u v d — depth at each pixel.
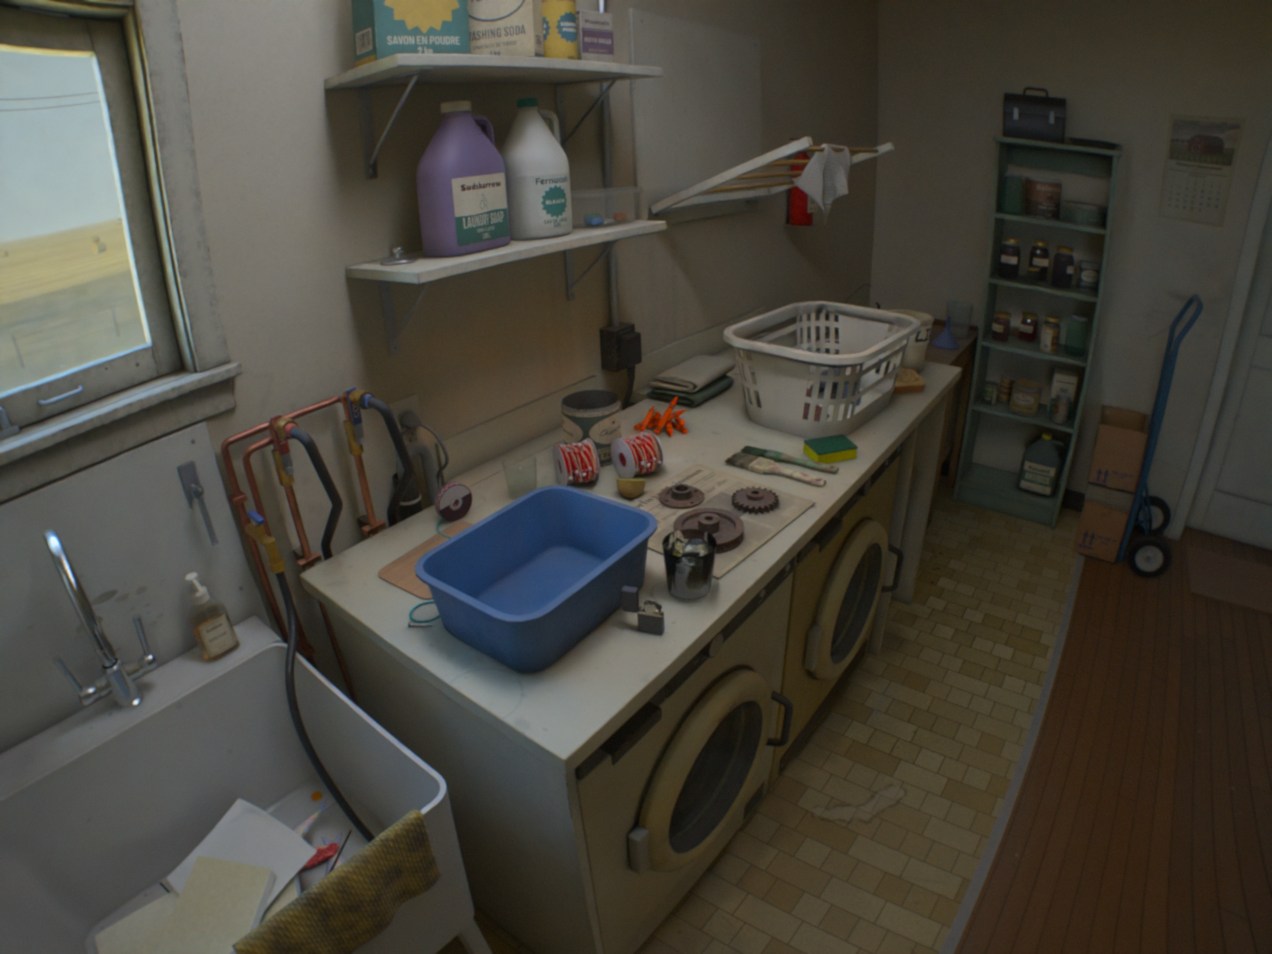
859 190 2.951
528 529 1.170
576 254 1.647
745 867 1.574
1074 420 2.782
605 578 0.996
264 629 1.128
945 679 2.131
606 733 0.861
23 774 0.779
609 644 0.992
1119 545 2.625
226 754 1.034
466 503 1.331
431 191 1.113
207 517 1.028
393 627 1.032
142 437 0.935
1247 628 2.136
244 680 1.053
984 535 2.905
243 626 1.134
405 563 1.189
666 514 1.317
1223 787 1.549
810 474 1.455
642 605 1.074
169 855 0.949
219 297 0.999
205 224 0.932
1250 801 1.496
